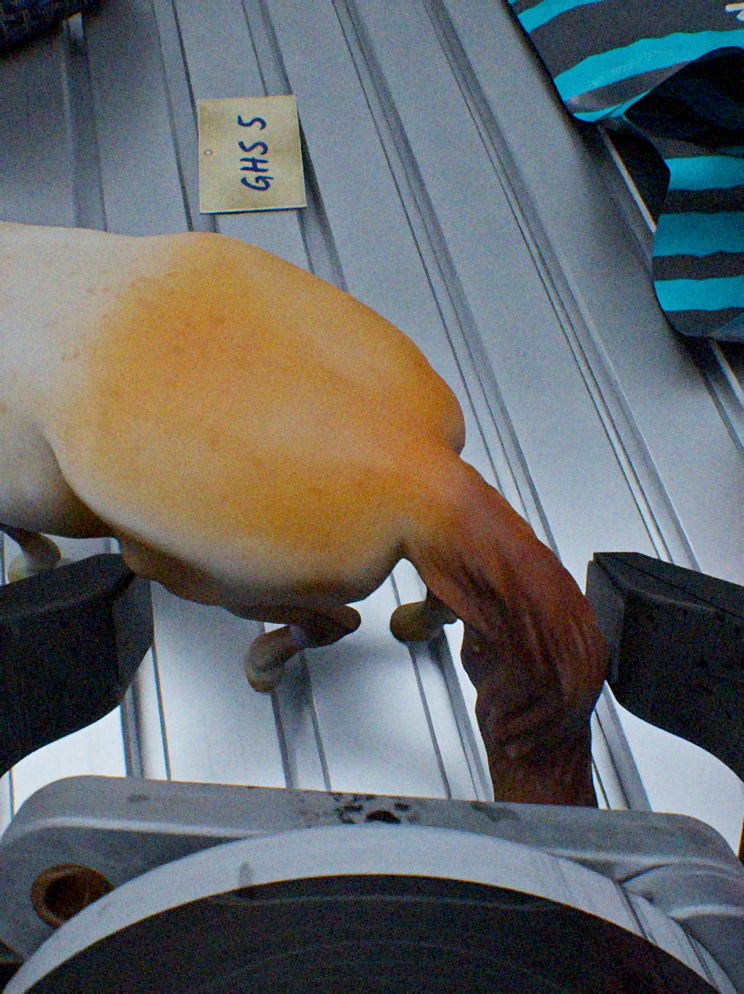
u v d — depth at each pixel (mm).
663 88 288
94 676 125
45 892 54
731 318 265
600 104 308
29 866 53
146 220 279
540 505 234
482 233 281
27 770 196
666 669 122
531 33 325
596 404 264
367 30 330
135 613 137
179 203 283
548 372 255
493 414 259
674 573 133
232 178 287
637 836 55
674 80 284
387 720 205
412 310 264
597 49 308
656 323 265
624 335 262
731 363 259
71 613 120
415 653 225
